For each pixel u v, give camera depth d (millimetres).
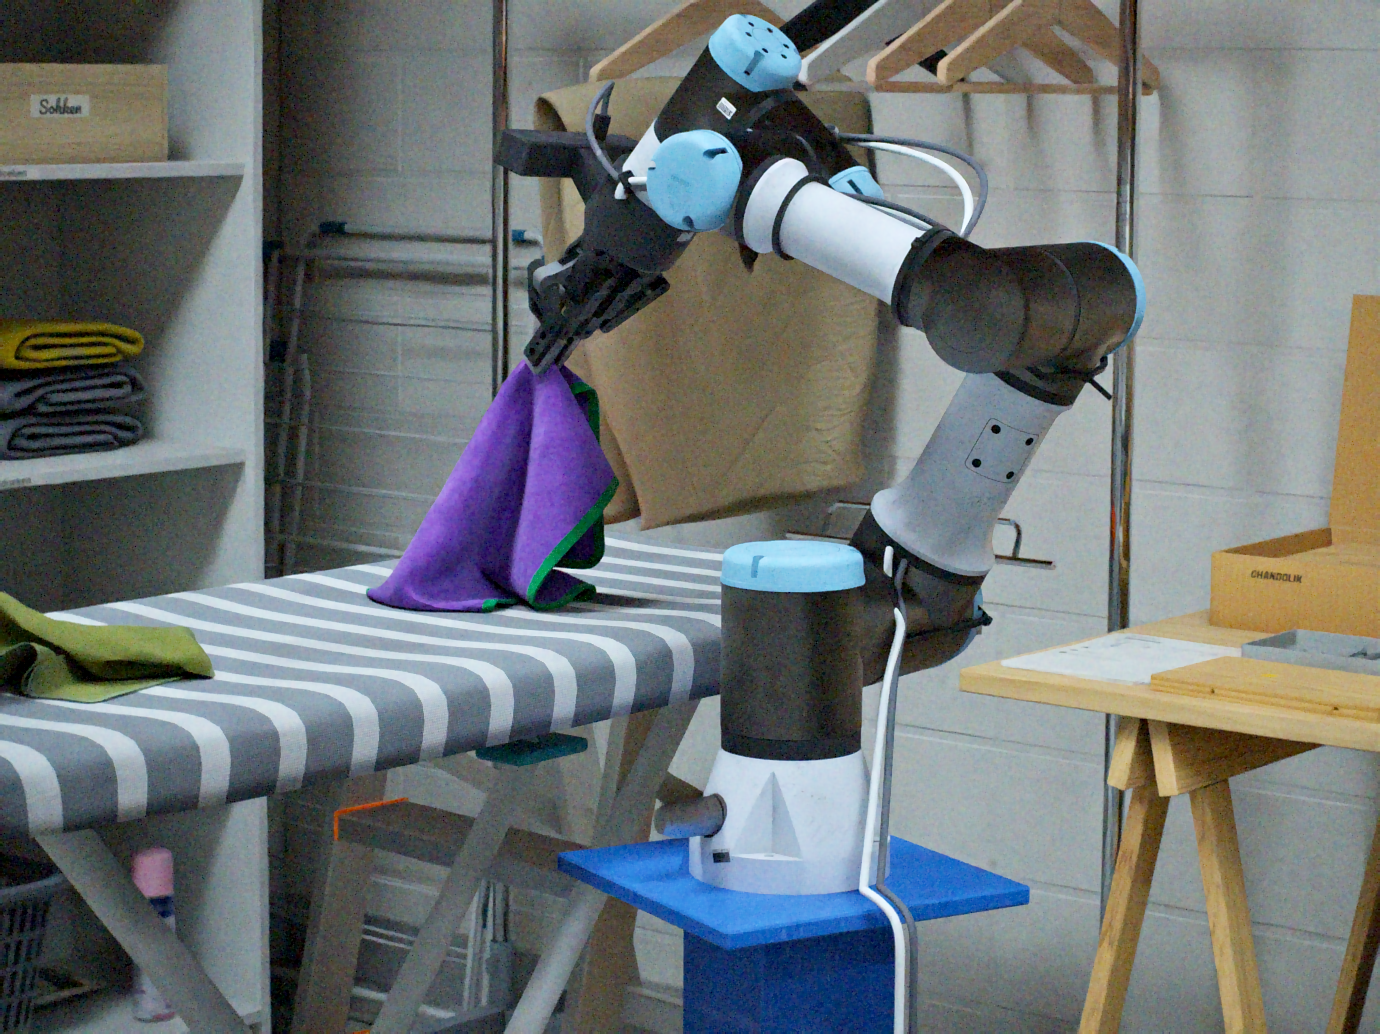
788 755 1919
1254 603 3065
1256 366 3482
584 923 2231
